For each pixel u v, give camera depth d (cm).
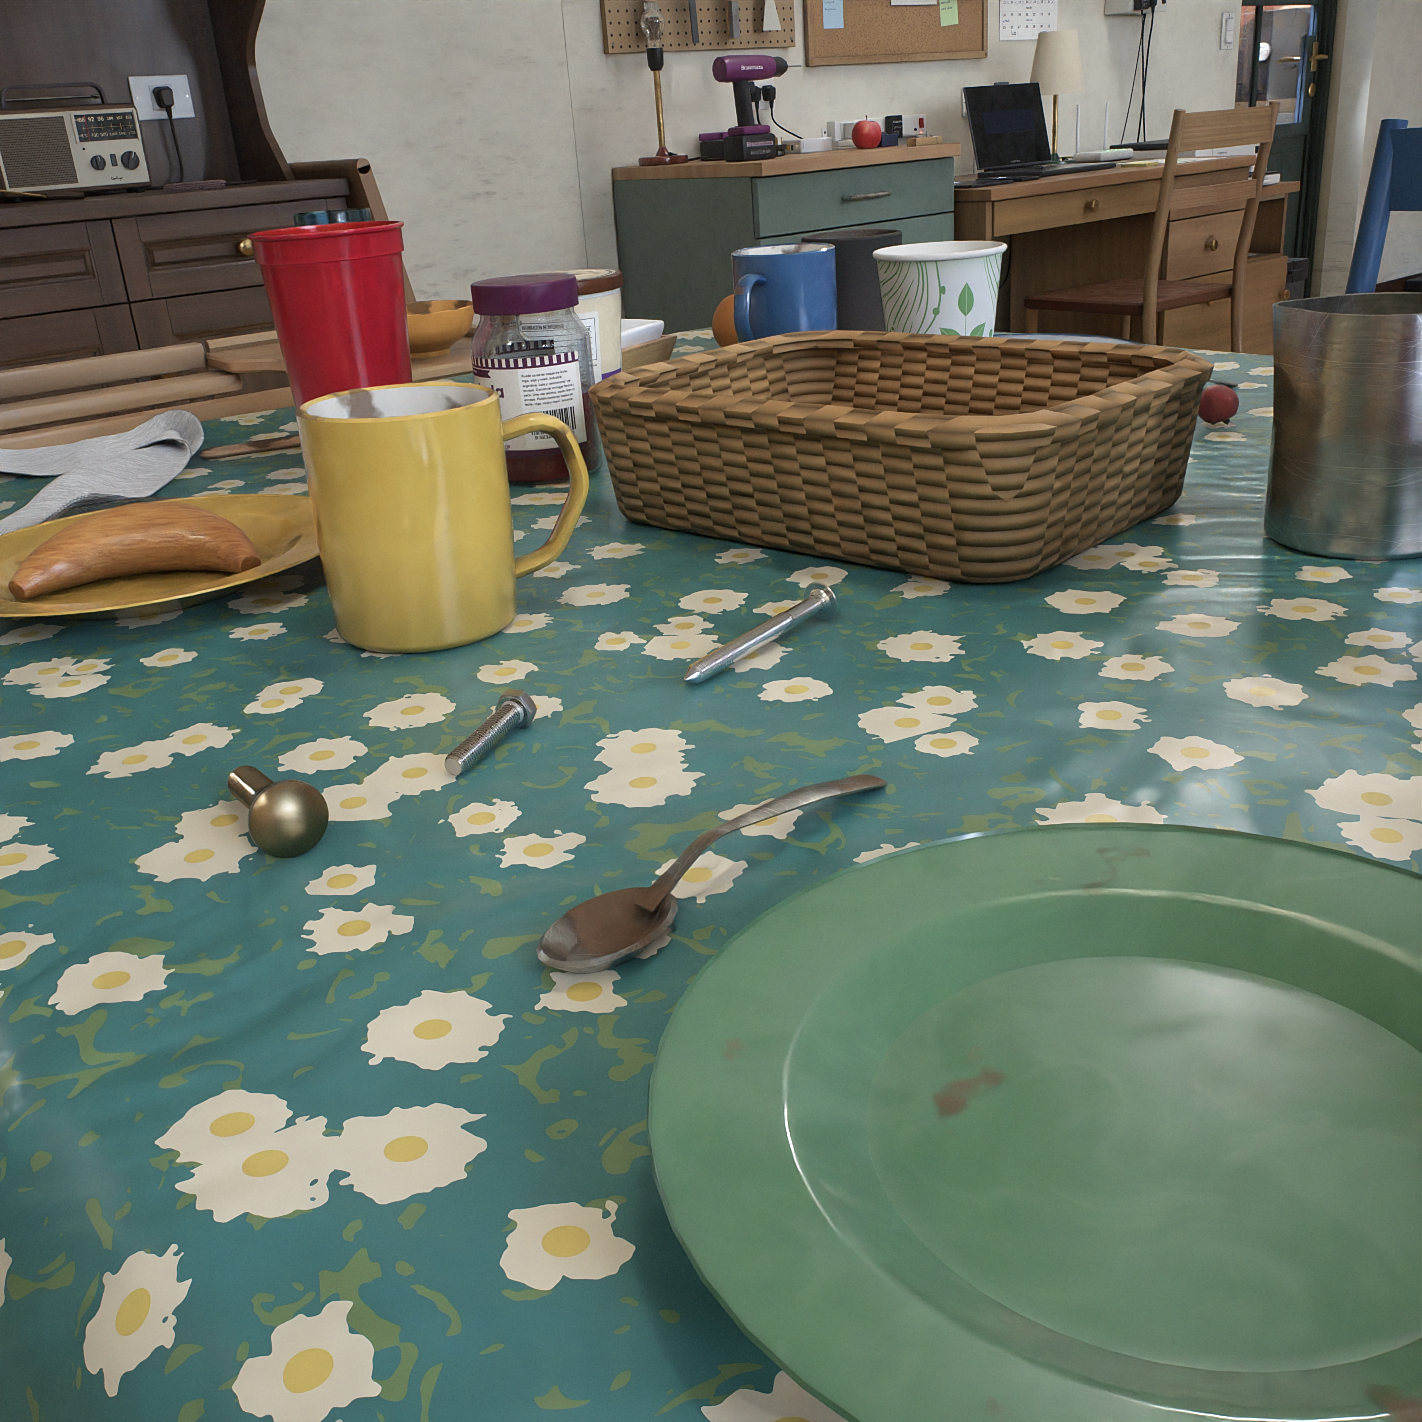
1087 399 58.2
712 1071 27.6
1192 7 481.9
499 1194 27.0
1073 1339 22.3
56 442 109.2
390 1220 26.2
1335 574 57.7
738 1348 23.3
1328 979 30.5
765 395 80.8
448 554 54.7
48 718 52.3
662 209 340.0
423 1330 23.6
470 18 318.6
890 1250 23.7
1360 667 48.5
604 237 356.1
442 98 319.3
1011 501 56.8
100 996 33.8
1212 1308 22.8
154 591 65.2
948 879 33.9
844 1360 21.0
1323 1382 21.0
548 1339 23.5
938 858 34.7
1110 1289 23.3
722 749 45.8
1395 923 30.9
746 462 64.7
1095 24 452.7
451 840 41.1
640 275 354.3
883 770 43.5
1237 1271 23.5
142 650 59.2
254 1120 29.0
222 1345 23.7
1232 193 347.5
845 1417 19.9
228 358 150.8
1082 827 35.5
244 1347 23.5
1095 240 418.7
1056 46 408.2
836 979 30.6
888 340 78.6
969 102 391.5
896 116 399.2
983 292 82.7
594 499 78.0
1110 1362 21.6
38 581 64.8
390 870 39.7
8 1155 29.7
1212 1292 23.1
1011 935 32.6
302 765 46.9
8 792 45.6
